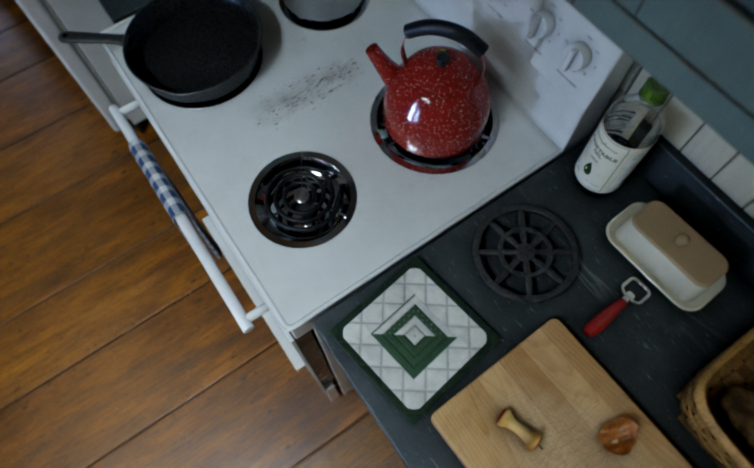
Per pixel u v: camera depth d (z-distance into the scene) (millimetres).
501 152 1017
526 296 878
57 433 1710
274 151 1031
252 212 980
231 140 1043
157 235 1971
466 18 1045
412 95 923
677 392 837
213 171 1017
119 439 1699
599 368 833
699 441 802
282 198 978
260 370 1771
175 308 1861
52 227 1994
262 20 1160
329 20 1131
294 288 923
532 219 958
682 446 807
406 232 958
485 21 1000
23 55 2318
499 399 819
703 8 390
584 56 838
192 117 1066
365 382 856
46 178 2077
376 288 916
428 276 914
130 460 1674
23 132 2164
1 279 1919
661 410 828
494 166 1005
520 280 915
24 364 1799
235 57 1098
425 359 860
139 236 1971
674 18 414
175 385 1759
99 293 1889
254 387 1750
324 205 1018
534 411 811
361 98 1074
